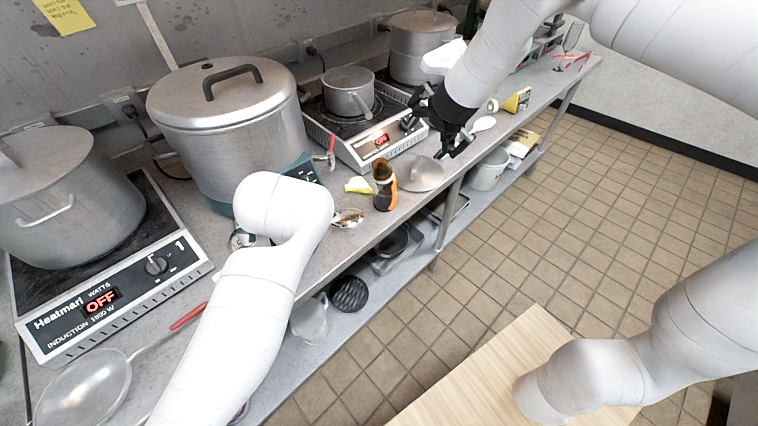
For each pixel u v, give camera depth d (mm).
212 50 934
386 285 1399
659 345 362
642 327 1480
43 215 527
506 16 309
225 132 611
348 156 940
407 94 1136
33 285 597
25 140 585
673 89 2251
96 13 719
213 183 721
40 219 497
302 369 1159
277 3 993
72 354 573
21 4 636
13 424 522
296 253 266
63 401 527
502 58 351
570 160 2382
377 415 1247
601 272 1694
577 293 1607
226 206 784
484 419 641
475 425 634
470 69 386
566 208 2030
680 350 318
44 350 547
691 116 2256
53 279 605
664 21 222
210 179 711
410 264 1475
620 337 1449
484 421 639
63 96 757
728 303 271
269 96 643
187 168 725
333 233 802
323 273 719
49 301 577
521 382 640
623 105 2529
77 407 532
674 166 2315
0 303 678
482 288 1635
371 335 1471
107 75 794
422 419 643
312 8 1086
